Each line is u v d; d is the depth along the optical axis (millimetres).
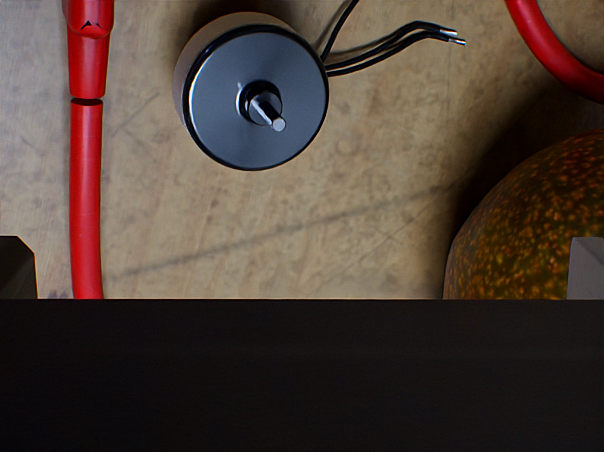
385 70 299
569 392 61
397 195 314
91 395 60
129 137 286
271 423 58
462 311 71
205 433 57
